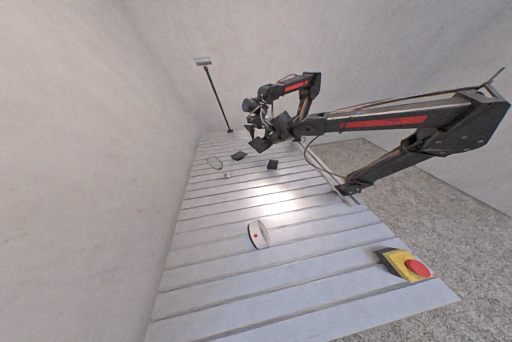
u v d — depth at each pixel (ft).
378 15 2.373
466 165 3.662
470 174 3.638
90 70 1.128
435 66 3.582
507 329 1.977
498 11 2.669
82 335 0.693
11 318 0.530
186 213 1.581
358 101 4.243
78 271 0.742
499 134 3.070
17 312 0.545
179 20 1.989
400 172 4.609
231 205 1.632
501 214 3.291
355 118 0.755
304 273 1.080
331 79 3.354
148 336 0.875
